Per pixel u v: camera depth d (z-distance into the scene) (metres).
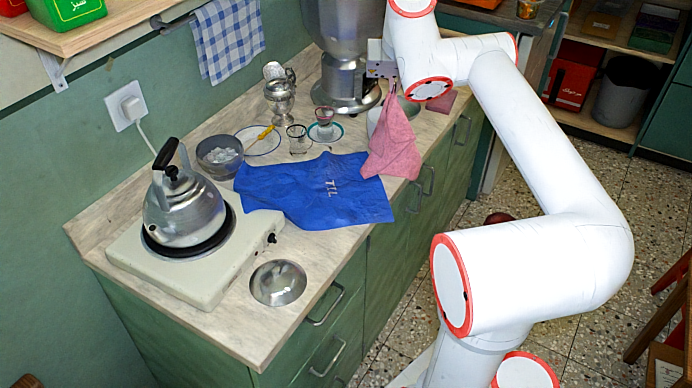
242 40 1.183
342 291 1.134
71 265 1.086
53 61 0.880
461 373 0.663
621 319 1.947
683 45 2.218
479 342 0.573
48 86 0.895
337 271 1.080
